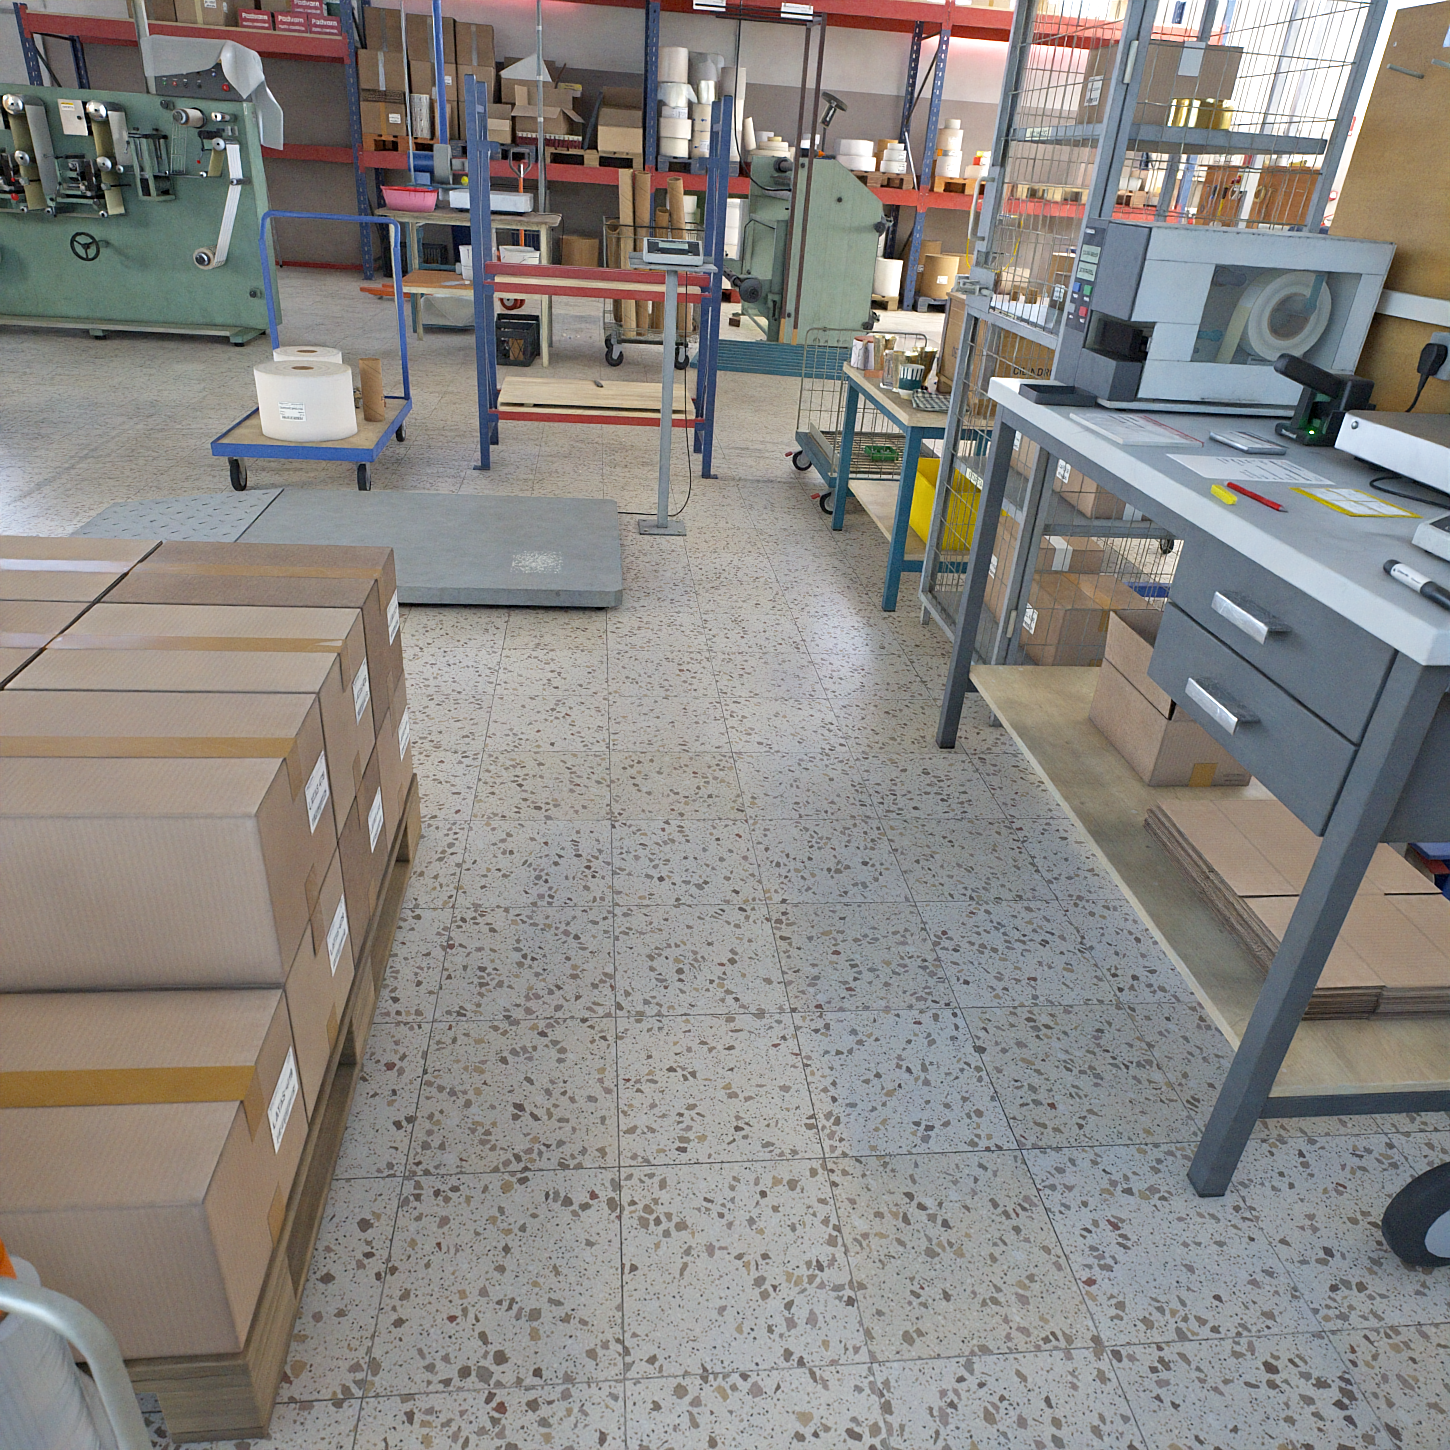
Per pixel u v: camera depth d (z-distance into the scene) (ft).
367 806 5.557
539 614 10.748
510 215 22.404
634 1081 5.409
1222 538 4.743
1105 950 6.592
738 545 13.108
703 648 10.269
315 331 25.089
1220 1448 4.009
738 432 18.614
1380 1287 4.653
